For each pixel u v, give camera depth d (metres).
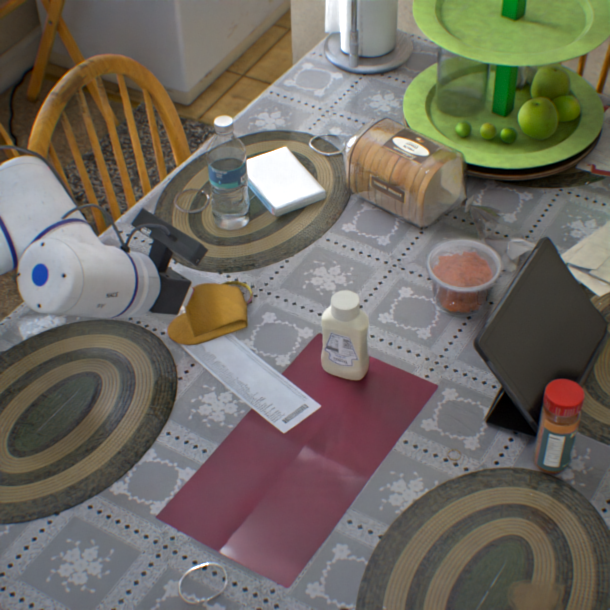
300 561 1.585
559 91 2.190
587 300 1.834
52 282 1.560
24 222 1.628
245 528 1.623
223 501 1.658
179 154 2.386
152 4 3.447
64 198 1.663
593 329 1.828
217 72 3.737
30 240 1.626
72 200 1.709
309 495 1.662
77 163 2.143
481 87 2.287
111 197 2.246
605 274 1.951
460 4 2.119
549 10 2.098
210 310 1.905
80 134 3.567
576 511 1.630
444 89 2.285
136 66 2.214
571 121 2.202
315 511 1.643
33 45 3.803
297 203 2.090
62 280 1.552
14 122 3.618
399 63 2.404
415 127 2.180
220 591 1.549
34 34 3.795
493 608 1.526
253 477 1.687
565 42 2.024
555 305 1.780
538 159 2.105
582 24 2.064
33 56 3.814
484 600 1.535
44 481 1.687
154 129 2.309
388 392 1.794
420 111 2.218
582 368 1.791
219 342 1.877
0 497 1.669
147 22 3.502
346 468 1.692
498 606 1.528
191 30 3.513
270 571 1.576
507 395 1.781
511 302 1.717
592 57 2.794
